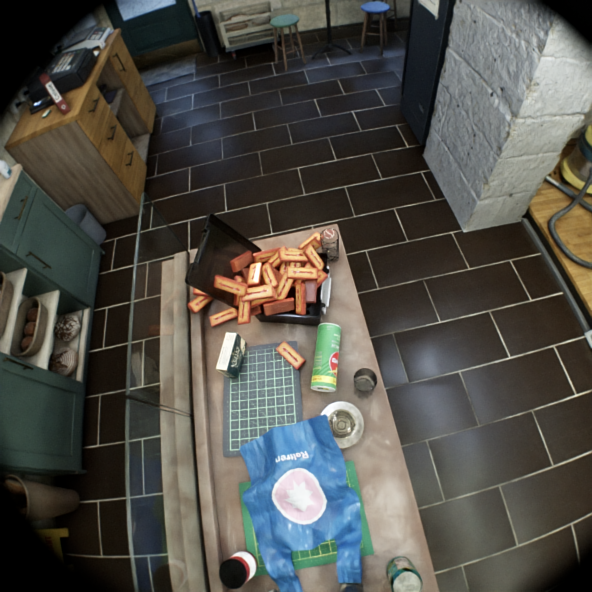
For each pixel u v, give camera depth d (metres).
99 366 1.922
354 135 2.678
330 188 2.424
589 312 1.719
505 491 1.471
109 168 2.041
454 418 1.650
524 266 2.012
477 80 1.581
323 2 3.431
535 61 1.156
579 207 2.024
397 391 1.735
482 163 1.758
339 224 2.266
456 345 1.821
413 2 1.954
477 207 1.949
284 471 0.749
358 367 0.905
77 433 1.637
